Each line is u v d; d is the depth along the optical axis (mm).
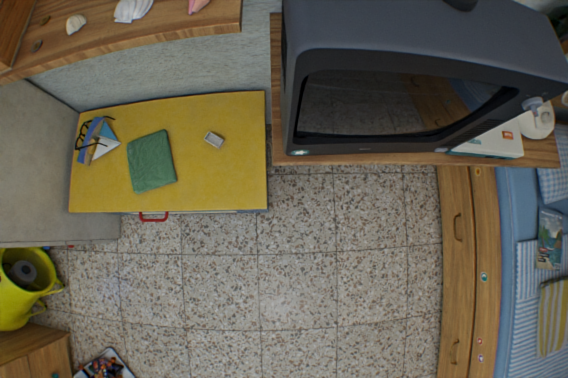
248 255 1257
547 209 762
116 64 669
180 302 1225
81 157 790
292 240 1267
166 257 1252
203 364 1184
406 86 239
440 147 449
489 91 239
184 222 1275
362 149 454
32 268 1040
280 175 1305
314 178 1304
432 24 177
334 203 1290
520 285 738
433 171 1314
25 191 642
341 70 223
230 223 1275
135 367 1172
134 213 1107
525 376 689
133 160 831
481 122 315
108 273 1237
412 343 1198
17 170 606
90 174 848
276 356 1194
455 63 184
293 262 1254
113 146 849
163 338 1198
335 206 1288
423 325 1210
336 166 1312
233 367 1184
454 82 226
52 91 726
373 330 1210
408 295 1232
